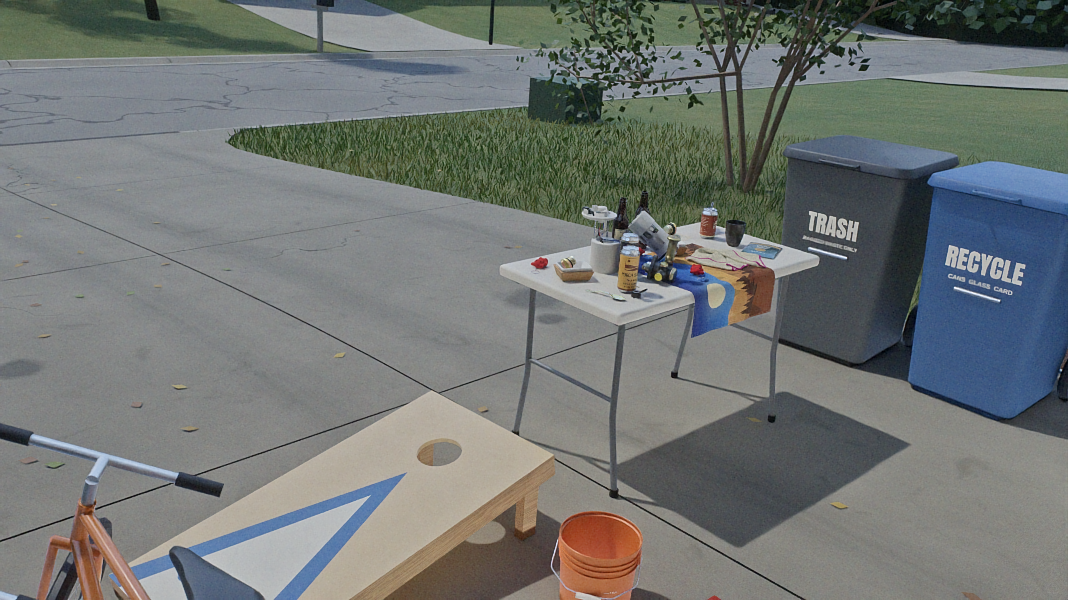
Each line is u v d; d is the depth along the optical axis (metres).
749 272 3.500
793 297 4.705
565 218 7.158
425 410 3.272
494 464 2.973
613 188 8.575
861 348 4.543
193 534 2.764
